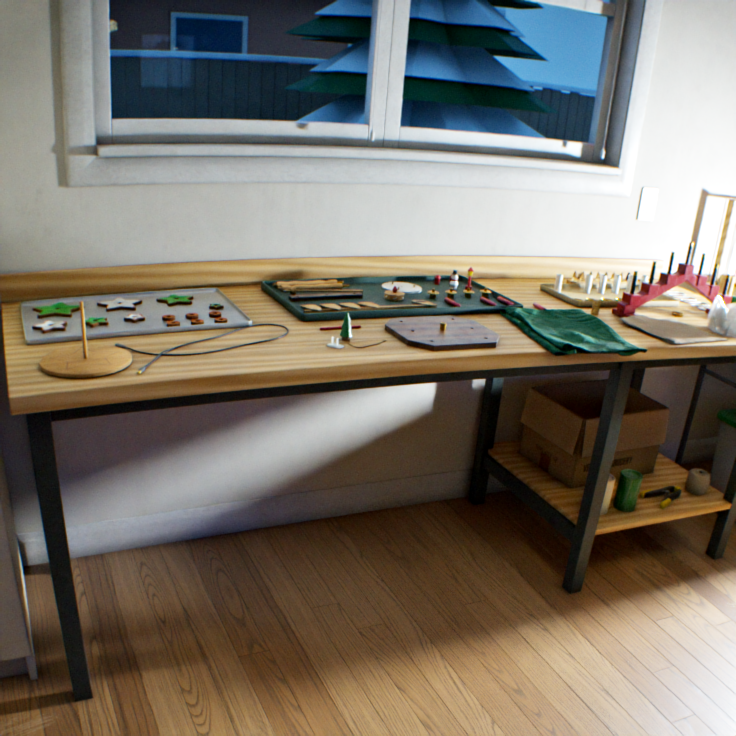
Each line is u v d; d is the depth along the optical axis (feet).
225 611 7.212
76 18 5.360
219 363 5.182
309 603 7.425
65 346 5.307
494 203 7.698
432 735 6.089
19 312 5.960
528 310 6.785
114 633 6.800
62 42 5.412
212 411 7.607
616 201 8.268
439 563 8.193
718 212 8.922
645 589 8.078
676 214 8.686
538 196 7.856
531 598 7.783
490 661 6.911
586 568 7.804
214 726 5.972
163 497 7.850
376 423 8.472
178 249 6.672
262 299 6.630
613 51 7.554
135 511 7.794
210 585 7.537
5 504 5.900
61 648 6.561
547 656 7.027
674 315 7.454
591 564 8.412
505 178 7.575
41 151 5.785
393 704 6.354
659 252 8.867
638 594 7.989
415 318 6.291
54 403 4.630
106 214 6.260
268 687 6.401
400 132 7.159
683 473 8.883
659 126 7.987
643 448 8.526
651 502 8.182
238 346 5.485
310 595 7.535
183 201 6.474
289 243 7.065
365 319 6.316
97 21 5.628
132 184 6.207
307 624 7.153
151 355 5.239
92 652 6.558
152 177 6.240
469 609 7.548
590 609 7.699
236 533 8.377
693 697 6.674
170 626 6.956
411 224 7.459
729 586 8.254
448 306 6.808
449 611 7.496
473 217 7.687
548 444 8.449
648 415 8.270
